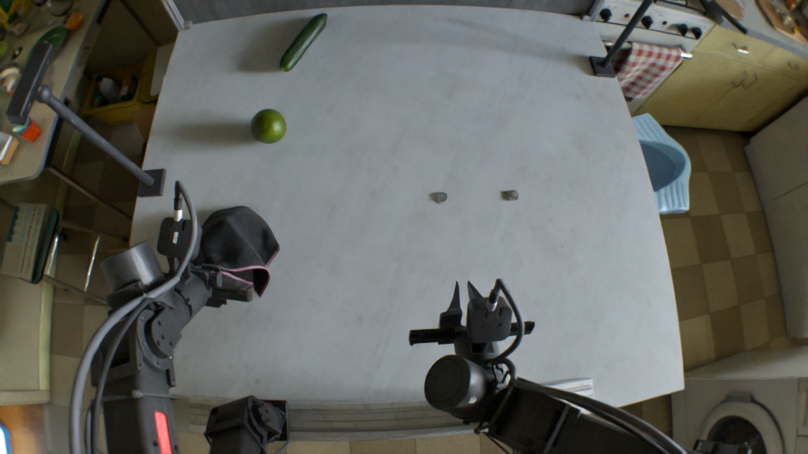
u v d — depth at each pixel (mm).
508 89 806
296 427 567
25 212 1077
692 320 1457
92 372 267
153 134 762
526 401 361
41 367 1277
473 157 751
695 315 1464
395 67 817
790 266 1389
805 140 1234
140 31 1565
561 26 879
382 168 740
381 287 671
